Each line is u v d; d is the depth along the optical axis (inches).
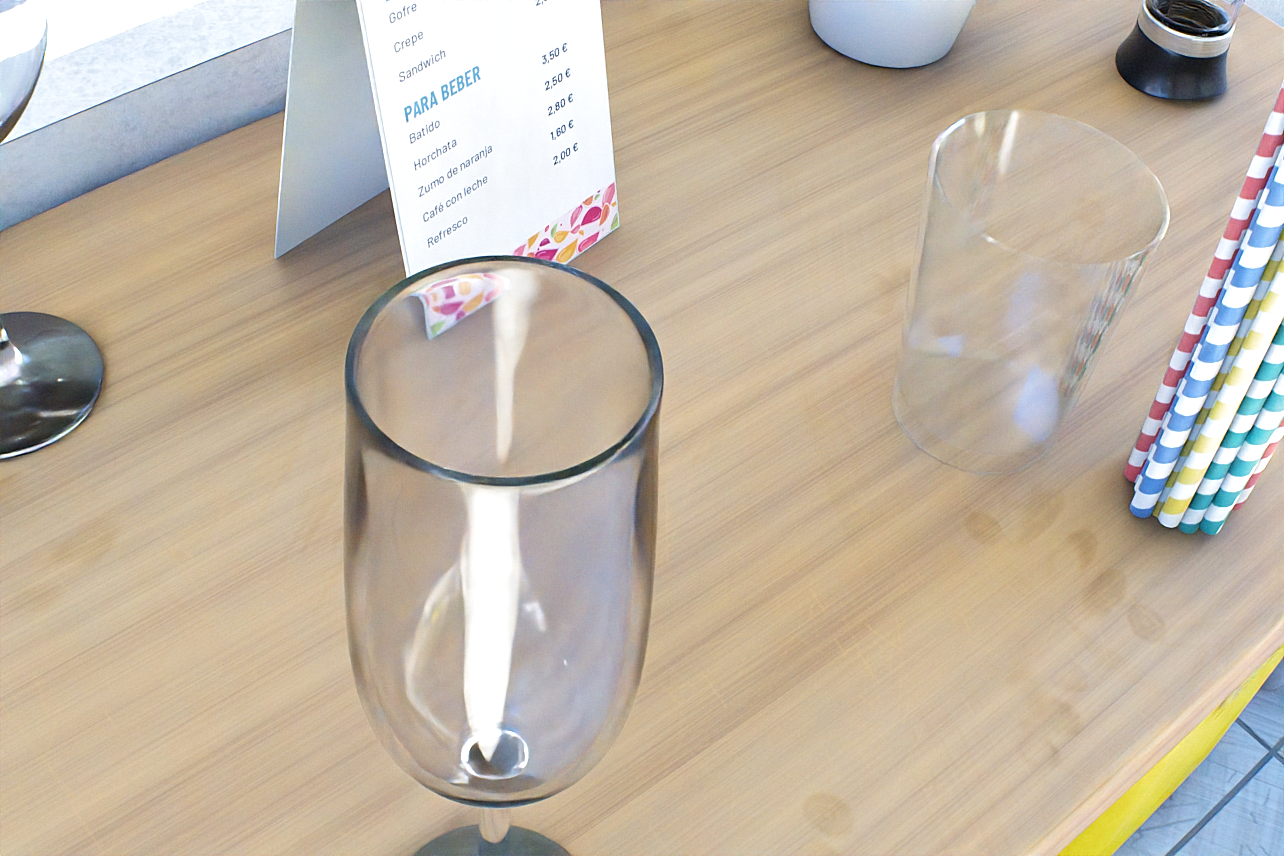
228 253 23.05
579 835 17.24
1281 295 17.43
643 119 25.93
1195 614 19.93
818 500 20.75
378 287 22.79
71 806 16.89
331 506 20.05
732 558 20.00
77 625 18.50
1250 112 27.78
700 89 26.63
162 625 18.62
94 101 23.36
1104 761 18.35
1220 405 18.93
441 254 21.15
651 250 23.77
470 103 20.41
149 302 22.25
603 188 23.36
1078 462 21.56
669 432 21.34
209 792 17.19
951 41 27.44
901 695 18.80
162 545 19.41
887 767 18.11
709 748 18.12
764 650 19.09
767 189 24.96
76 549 19.25
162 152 24.81
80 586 18.88
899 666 19.08
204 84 24.51
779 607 19.54
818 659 19.06
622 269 23.43
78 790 17.03
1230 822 58.88
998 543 20.49
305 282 22.75
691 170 25.13
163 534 19.53
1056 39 28.73
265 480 20.24
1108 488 21.28
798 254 23.97
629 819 17.42
